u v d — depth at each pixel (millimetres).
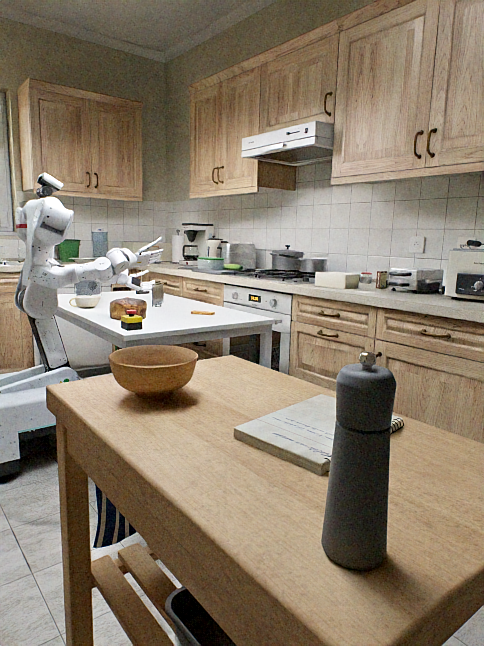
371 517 379
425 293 2155
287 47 2581
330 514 395
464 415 1735
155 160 4358
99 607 1433
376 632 326
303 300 2340
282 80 2655
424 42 1977
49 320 2316
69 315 2428
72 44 3765
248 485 515
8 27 3478
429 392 1839
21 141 3592
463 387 1728
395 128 2120
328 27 2343
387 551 411
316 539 425
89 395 789
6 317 3246
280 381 895
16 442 2111
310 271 2739
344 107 2332
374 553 384
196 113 3371
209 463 563
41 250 2089
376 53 2163
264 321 2274
